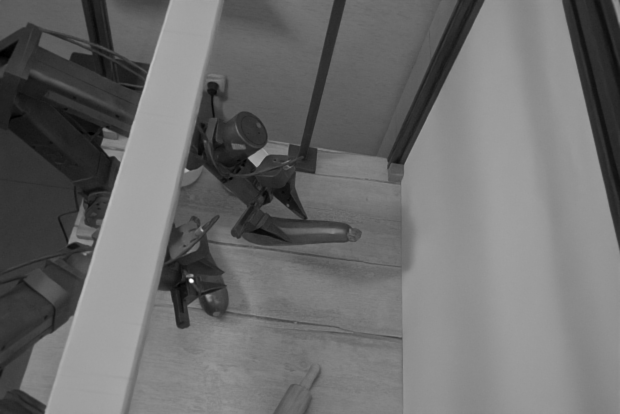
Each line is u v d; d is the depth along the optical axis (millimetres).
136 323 311
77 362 297
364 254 1161
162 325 1030
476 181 827
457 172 913
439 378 859
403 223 1195
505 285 687
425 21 1646
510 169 721
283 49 1770
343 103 1947
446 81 1042
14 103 778
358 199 1227
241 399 984
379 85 1866
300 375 1019
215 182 1199
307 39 1731
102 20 994
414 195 1143
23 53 751
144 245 335
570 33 557
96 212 1014
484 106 839
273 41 1747
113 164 993
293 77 1864
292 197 998
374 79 1845
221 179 958
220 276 1050
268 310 1072
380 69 1808
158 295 1057
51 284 668
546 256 603
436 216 986
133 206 347
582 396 507
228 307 1064
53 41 1813
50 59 781
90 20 995
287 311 1077
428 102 1098
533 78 694
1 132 2077
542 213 624
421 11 1619
